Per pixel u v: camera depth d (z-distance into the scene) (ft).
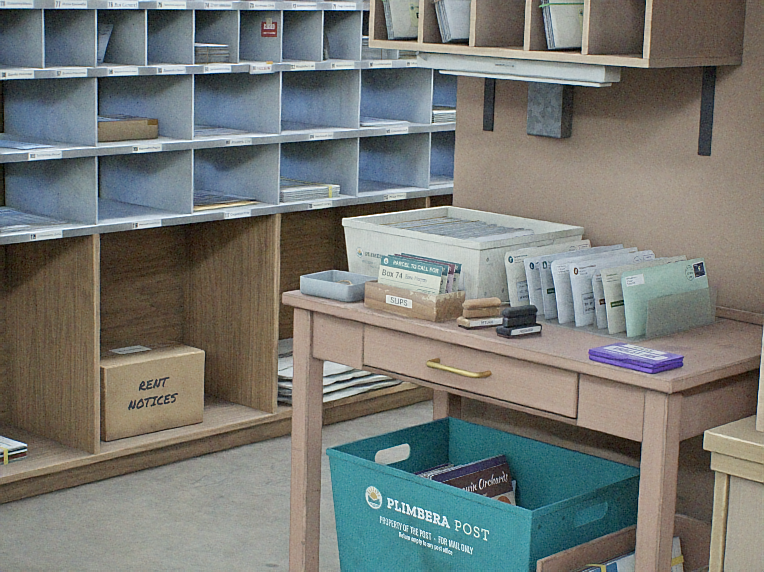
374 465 9.500
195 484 13.715
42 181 13.646
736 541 7.879
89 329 13.396
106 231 13.274
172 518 12.856
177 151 13.940
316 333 9.623
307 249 16.731
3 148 12.802
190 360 14.382
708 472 9.640
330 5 14.686
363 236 9.842
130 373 13.961
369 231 9.798
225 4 13.810
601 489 9.154
